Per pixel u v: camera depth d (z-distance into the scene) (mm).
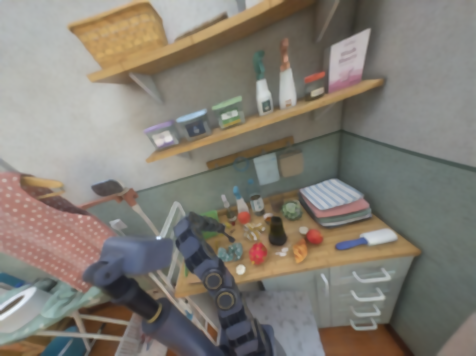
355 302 916
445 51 466
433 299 714
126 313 1671
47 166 942
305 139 918
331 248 755
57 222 662
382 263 727
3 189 573
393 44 567
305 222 911
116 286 243
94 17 504
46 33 671
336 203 824
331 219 797
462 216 524
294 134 900
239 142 909
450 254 590
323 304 924
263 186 1077
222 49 697
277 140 911
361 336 1099
